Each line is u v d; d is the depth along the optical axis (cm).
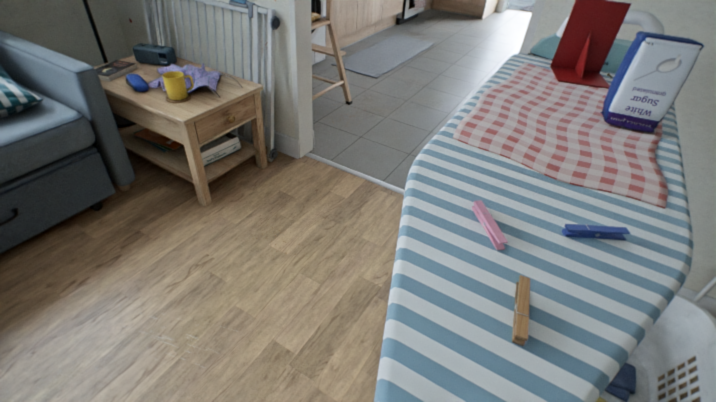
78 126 149.6
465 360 32.3
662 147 63.5
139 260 151.2
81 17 217.6
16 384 112.5
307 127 209.2
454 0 489.3
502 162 57.0
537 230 45.6
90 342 123.8
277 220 173.8
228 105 165.0
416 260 40.7
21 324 127.2
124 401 110.6
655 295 38.9
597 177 55.1
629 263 42.2
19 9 193.3
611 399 118.8
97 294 137.9
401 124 252.8
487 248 42.8
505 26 465.8
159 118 159.4
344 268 154.1
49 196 148.8
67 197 154.8
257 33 178.2
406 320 34.9
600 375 32.0
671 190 53.8
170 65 182.8
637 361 129.4
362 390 116.9
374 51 362.9
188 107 157.2
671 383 124.4
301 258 156.9
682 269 42.2
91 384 113.7
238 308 136.8
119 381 114.8
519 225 46.1
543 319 35.9
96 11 223.0
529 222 46.7
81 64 147.4
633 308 37.5
